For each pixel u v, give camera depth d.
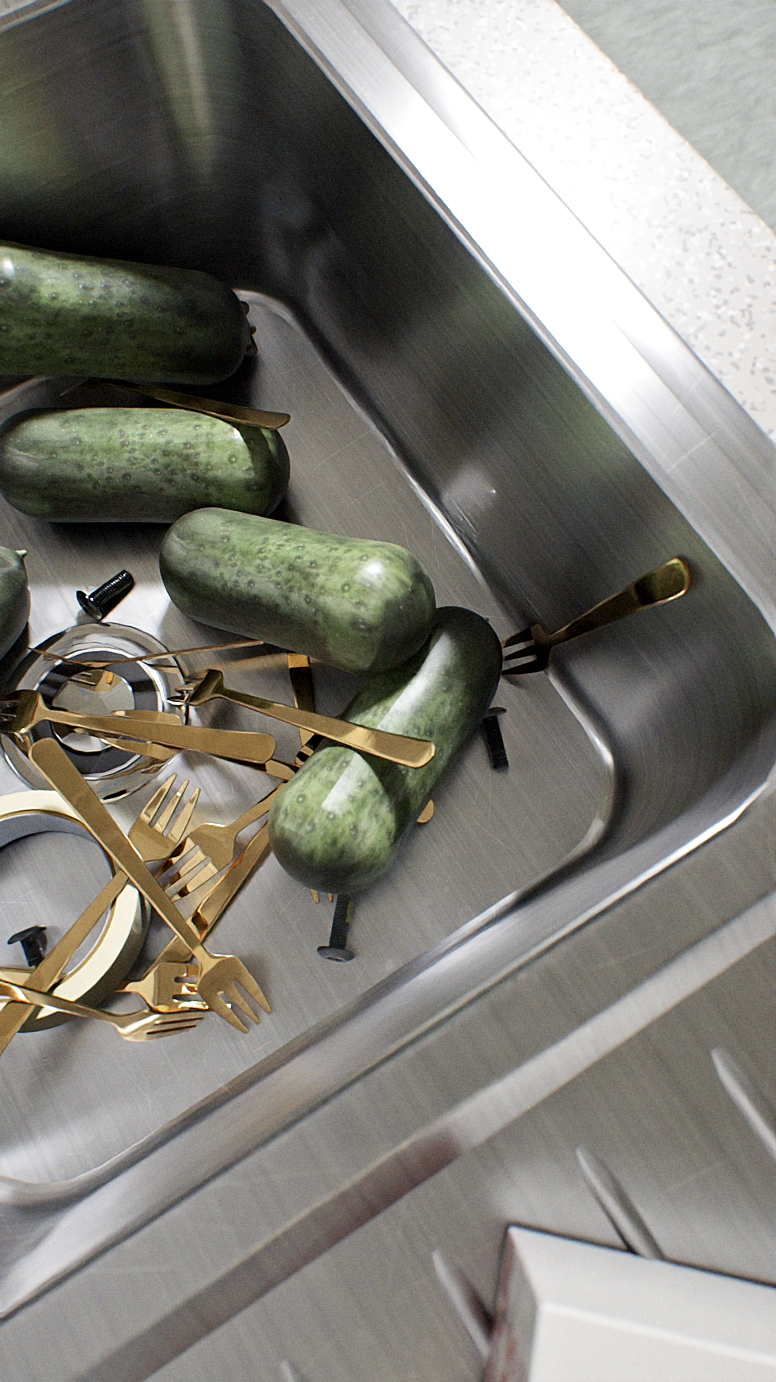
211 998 0.388
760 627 0.289
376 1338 0.232
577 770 0.433
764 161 1.493
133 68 0.397
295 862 0.365
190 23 0.387
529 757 0.435
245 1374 0.230
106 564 0.466
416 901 0.416
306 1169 0.237
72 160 0.415
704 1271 0.236
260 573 0.391
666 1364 0.176
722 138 1.507
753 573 0.286
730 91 1.537
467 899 0.416
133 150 0.427
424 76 0.345
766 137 1.508
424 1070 0.244
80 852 0.424
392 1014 0.317
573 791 0.431
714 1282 0.224
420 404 0.430
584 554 0.366
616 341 0.311
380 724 0.378
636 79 1.546
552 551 0.389
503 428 0.371
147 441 0.428
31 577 0.464
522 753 0.436
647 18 1.587
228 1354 0.231
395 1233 0.239
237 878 0.413
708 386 0.304
